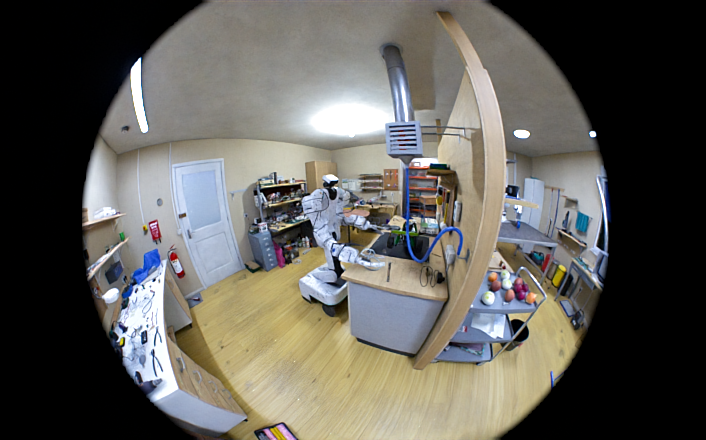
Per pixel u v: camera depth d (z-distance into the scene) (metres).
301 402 0.550
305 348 1.102
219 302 1.502
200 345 0.749
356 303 1.021
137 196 0.596
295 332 1.286
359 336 1.147
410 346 0.896
